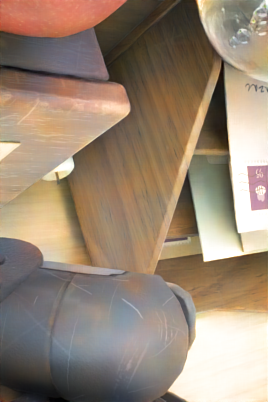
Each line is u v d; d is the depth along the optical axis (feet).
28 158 0.811
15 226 1.283
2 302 0.352
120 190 1.177
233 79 1.150
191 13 1.062
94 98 0.746
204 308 1.316
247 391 1.463
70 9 0.592
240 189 1.127
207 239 1.200
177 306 0.360
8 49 0.702
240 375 1.472
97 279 0.358
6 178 0.848
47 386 0.346
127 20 1.138
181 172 1.078
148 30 1.135
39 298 0.349
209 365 1.429
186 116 1.065
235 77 1.155
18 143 0.752
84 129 0.784
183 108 1.070
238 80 1.159
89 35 0.808
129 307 0.339
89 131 0.794
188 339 0.376
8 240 0.406
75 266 0.382
